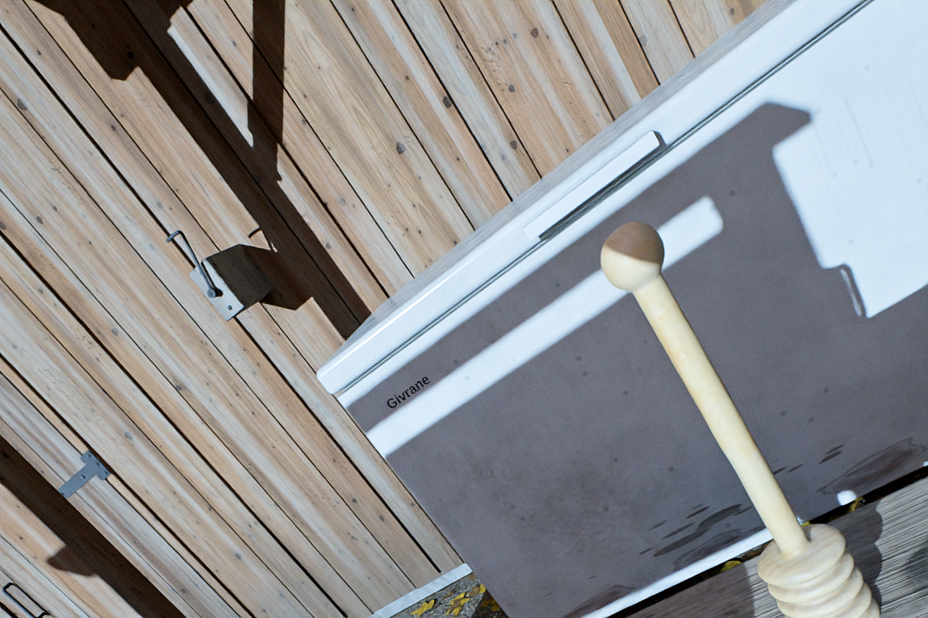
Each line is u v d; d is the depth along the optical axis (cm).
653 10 165.4
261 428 234.9
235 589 272.0
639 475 152.9
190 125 190.6
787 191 122.2
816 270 127.9
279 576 266.0
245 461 242.2
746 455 16.5
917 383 135.8
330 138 187.9
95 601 140.8
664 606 24.3
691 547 160.4
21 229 211.0
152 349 225.4
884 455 143.8
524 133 181.6
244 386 227.9
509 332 140.7
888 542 20.1
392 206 194.6
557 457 153.2
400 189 192.2
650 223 127.4
